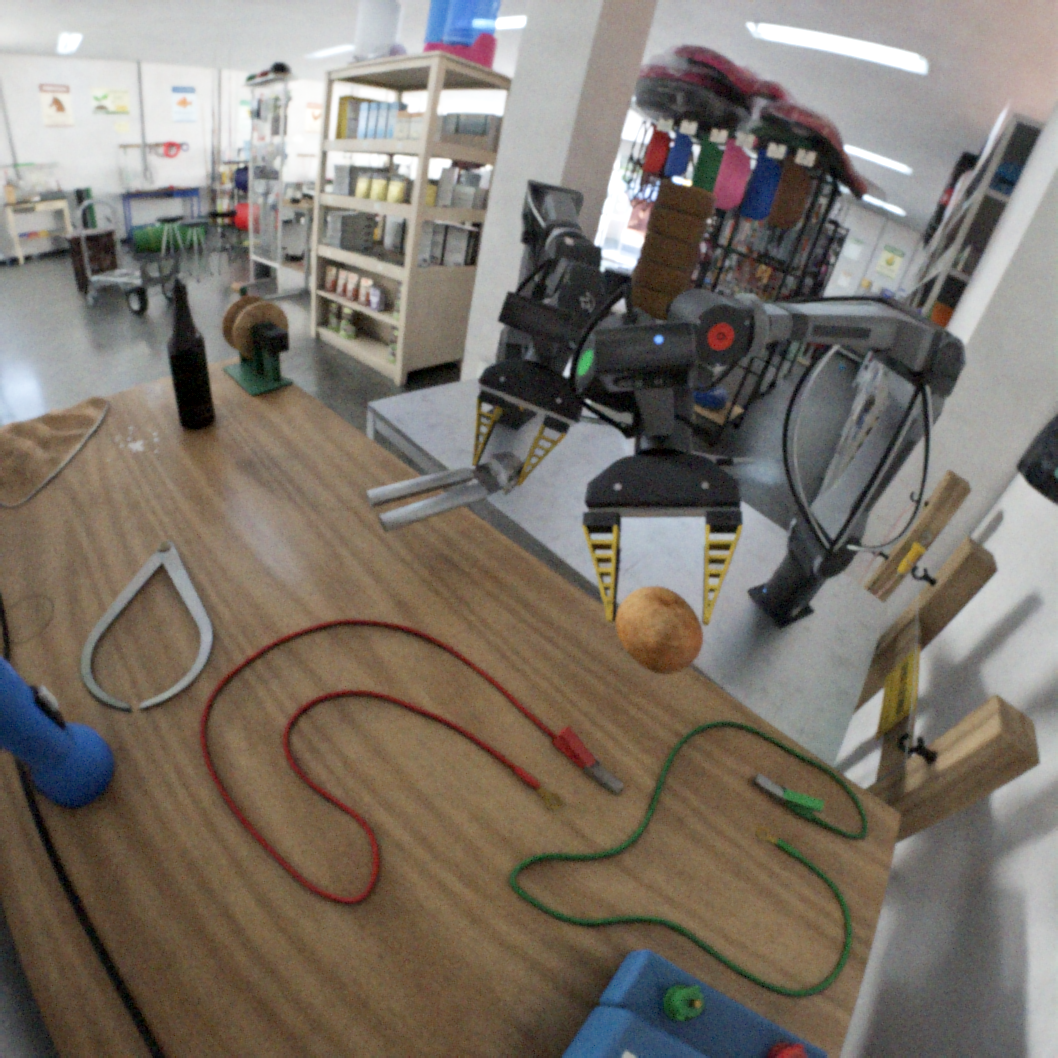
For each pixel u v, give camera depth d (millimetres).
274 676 384
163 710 328
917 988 378
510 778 366
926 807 441
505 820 338
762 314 350
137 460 551
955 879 457
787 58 2510
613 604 368
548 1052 213
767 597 650
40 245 4689
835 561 556
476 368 2058
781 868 333
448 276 2529
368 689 399
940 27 1398
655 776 389
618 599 610
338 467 627
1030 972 269
